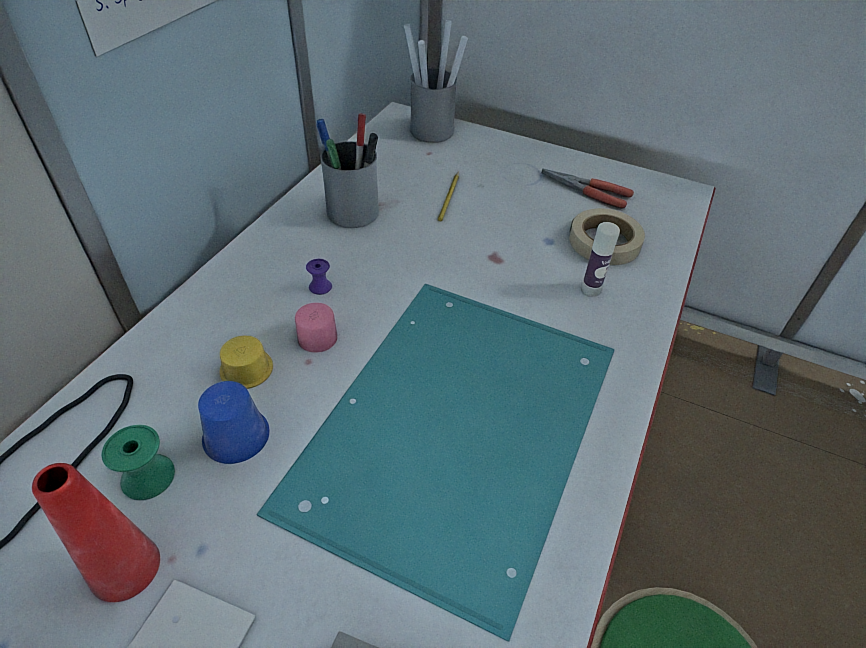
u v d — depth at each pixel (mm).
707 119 1401
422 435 711
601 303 878
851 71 1224
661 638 956
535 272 919
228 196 1041
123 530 539
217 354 786
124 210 849
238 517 635
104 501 516
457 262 928
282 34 1028
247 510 641
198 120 920
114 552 533
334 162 893
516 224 1000
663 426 1610
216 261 909
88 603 572
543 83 1511
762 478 1514
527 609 583
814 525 1432
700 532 1410
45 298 782
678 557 1367
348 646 541
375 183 951
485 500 657
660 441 1577
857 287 1505
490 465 687
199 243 1013
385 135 1179
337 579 596
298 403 738
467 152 1148
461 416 731
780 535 1412
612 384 776
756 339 1699
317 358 787
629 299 886
